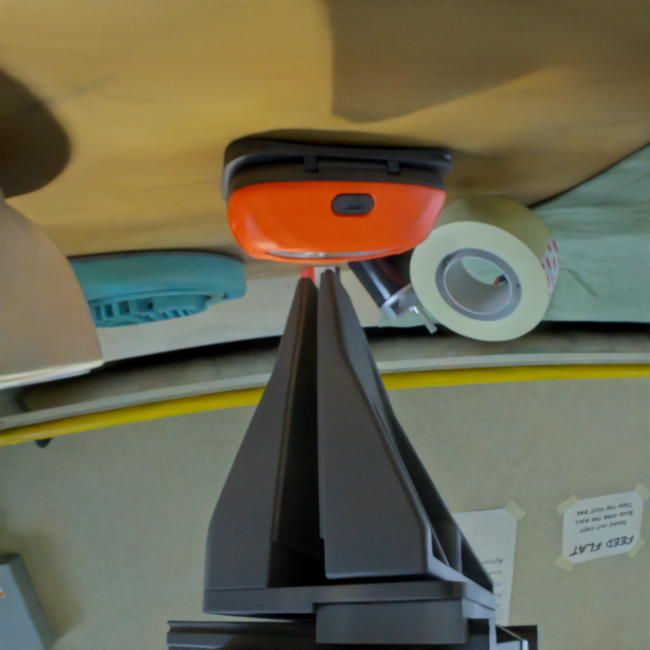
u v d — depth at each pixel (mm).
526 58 69
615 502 889
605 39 66
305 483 108
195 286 198
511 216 141
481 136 99
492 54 68
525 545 896
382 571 86
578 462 843
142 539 771
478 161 115
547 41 65
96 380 474
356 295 343
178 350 493
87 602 800
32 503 711
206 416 709
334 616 89
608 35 65
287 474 100
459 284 177
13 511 709
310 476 110
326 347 101
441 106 84
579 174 125
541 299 157
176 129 82
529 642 152
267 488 99
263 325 363
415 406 757
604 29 64
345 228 111
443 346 518
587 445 831
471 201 146
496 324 177
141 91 69
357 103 80
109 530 755
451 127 93
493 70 72
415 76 73
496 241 143
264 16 56
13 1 52
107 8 54
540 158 113
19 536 728
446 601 82
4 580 711
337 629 88
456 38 64
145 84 67
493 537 876
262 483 100
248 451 103
